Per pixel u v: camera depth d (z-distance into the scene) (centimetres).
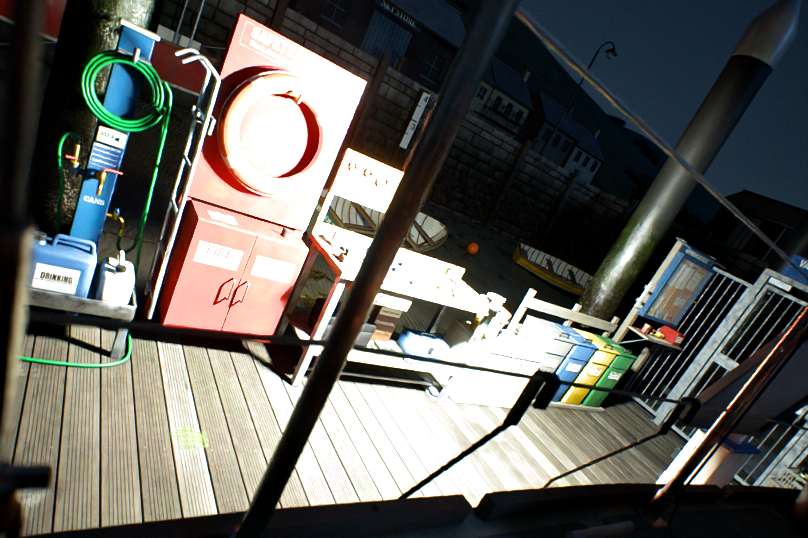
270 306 314.2
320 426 300.5
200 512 210.1
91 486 198.2
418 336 386.8
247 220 303.4
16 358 16.6
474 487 316.6
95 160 254.9
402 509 72.6
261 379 316.4
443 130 36.8
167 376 277.9
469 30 35.3
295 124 294.4
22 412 214.5
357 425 319.0
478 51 35.1
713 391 126.7
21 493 183.2
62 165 273.9
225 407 276.7
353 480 270.9
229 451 248.6
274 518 60.1
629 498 117.4
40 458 199.0
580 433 474.0
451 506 78.8
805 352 128.4
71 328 277.3
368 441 309.0
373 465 290.3
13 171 12.8
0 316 15.0
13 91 11.7
